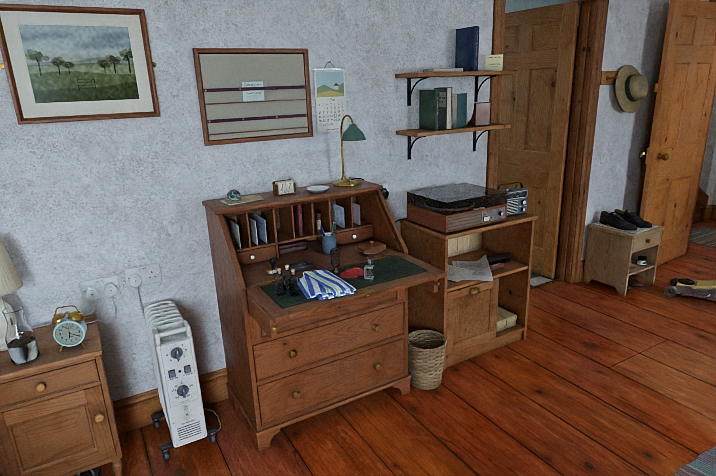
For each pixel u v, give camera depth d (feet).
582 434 7.215
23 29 5.840
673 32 11.105
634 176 12.794
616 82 11.289
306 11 7.488
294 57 7.522
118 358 7.350
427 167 9.362
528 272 9.445
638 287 12.139
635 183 12.893
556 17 11.279
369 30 8.081
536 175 12.559
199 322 7.845
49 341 6.200
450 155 9.570
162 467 6.872
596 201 12.247
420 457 6.887
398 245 7.664
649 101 12.332
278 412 7.141
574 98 11.434
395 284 6.394
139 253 7.134
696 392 8.074
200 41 6.852
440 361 8.267
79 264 6.776
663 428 7.280
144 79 6.604
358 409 7.953
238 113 7.307
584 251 12.505
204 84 6.972
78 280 6.819
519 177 13.017
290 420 7.243
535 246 13.034
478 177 10.076
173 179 7.120
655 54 11.992
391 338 7.874
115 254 6.976
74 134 6.375
